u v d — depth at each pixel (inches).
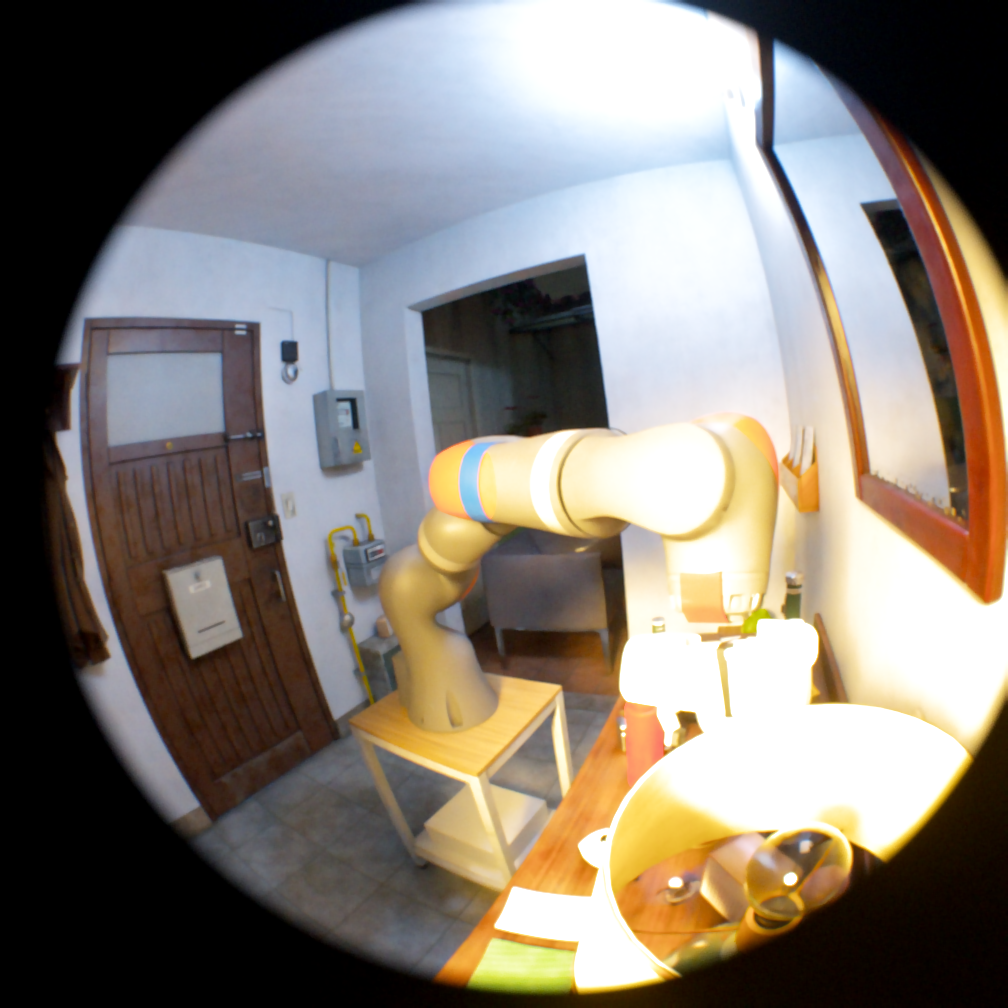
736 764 9.49
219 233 52.39
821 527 40.27
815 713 8.64
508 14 24.35
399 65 29.87
